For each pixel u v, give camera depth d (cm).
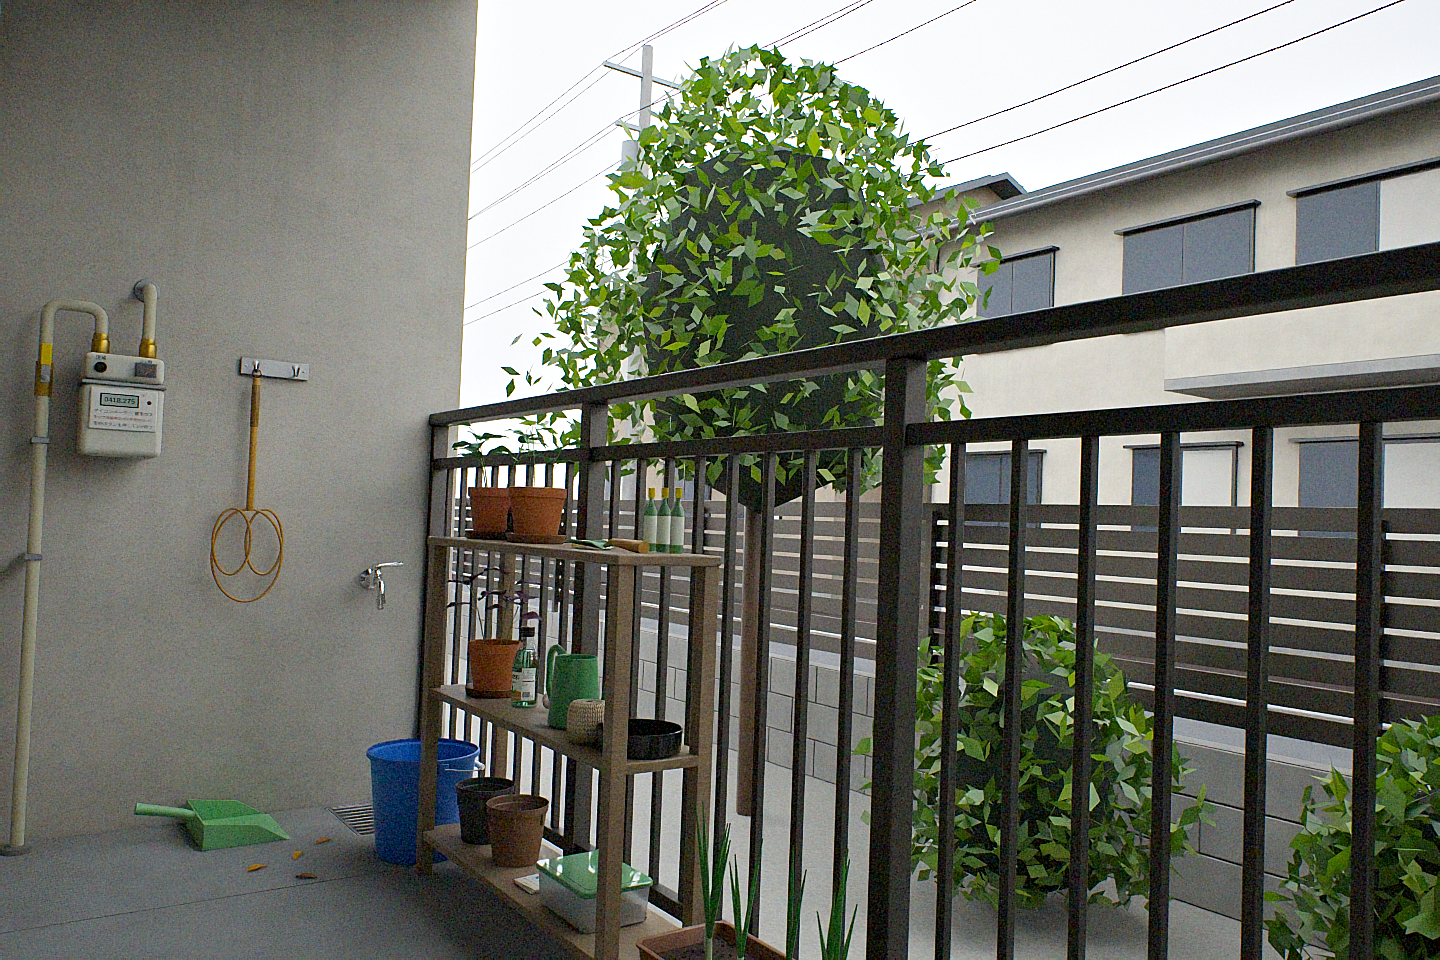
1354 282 101.4
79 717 255.9
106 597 259.2
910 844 151.1
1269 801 373.7
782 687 598.0
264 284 280.6
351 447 293.6
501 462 266.7
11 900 213.1
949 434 144.6
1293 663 373.9
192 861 240.3
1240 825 381.7
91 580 257.4
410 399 303.2
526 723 201.4
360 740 294.7
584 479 228.6
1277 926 287.1
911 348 149.2
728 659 186.1
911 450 151.6
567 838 226.9
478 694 226.8
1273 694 379.1
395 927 206.8
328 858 245.9
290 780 283.9
